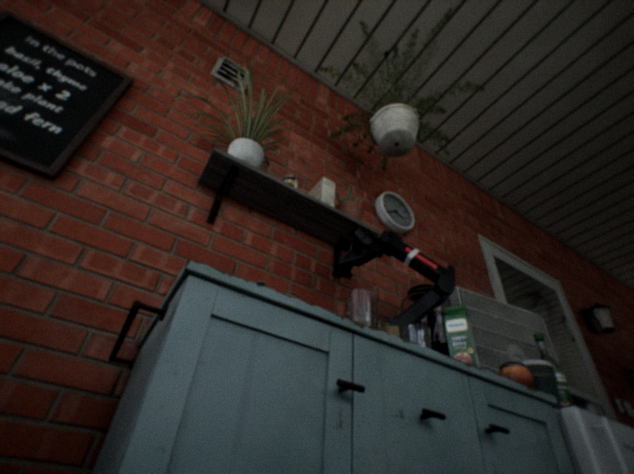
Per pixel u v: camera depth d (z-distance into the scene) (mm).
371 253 1193
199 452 481
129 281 976
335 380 645
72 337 840
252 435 529
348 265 1201
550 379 1100
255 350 599
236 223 1281
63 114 1103
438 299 1122
